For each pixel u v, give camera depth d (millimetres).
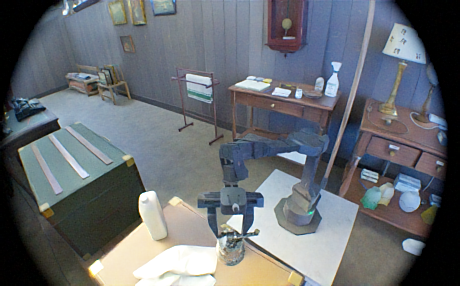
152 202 640
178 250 683
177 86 2911
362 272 1101
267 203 946
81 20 3818
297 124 2035
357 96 1564
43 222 1472
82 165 988
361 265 1140
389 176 1674
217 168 2022
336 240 762
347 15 1327
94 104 3813
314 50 1603
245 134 2187
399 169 1595
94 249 996
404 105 1365
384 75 1366
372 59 1369
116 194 1024
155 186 1836
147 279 599
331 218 853
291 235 799
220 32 2057
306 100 1439
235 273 618
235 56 2093
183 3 2142
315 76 1703
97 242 1002
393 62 1285
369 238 1292
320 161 2053
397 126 1041
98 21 3410
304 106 1457
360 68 978
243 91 1692
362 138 1091
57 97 4488
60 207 791
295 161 1758
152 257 668
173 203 872
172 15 2322
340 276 1103
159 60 2875
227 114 2566
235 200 345
